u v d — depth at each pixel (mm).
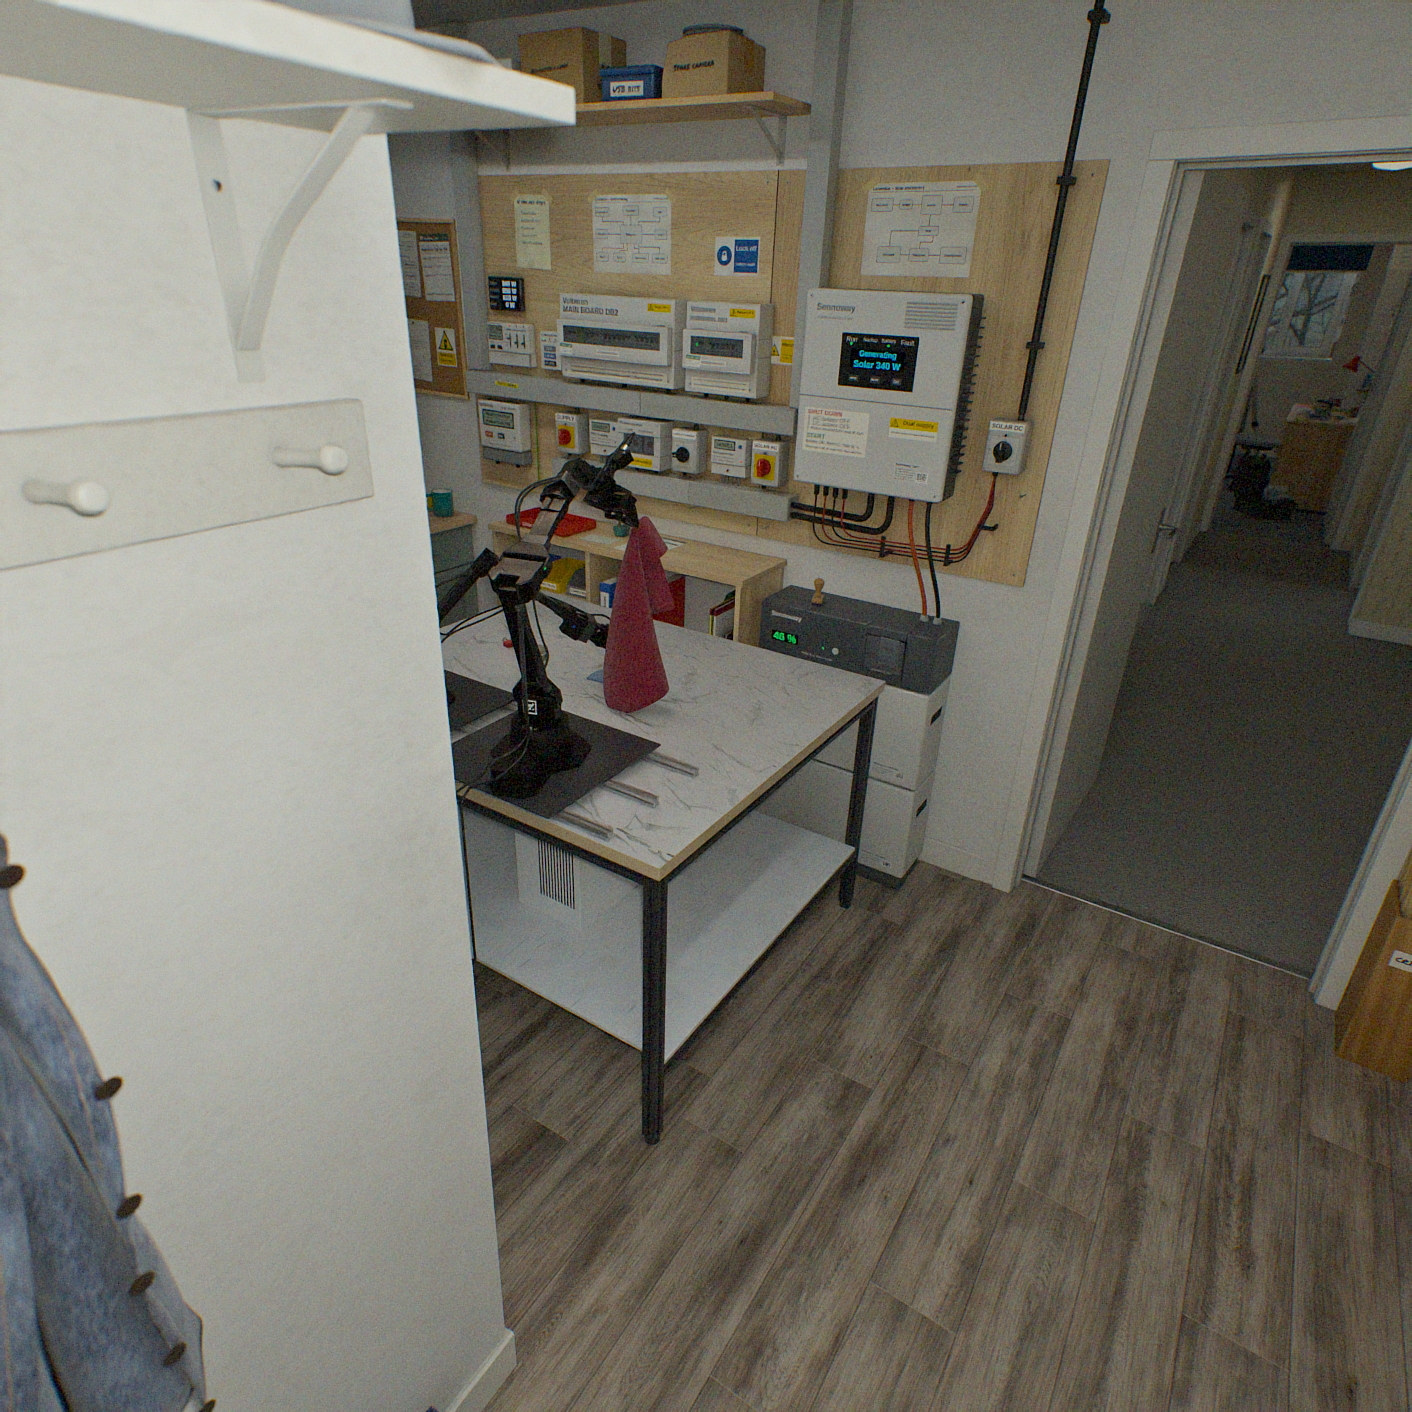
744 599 2768
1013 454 2362
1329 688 4477
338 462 751
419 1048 1190
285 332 791
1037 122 2164
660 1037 1913
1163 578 5738
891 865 2860
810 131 2368
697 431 2860
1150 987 2543
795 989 2482
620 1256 1808
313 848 959
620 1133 2057
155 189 683
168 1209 928
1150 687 4420
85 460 672
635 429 2947
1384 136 1857
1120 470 2417
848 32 2286
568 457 3214
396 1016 1136
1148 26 2001
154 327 705
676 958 2241
